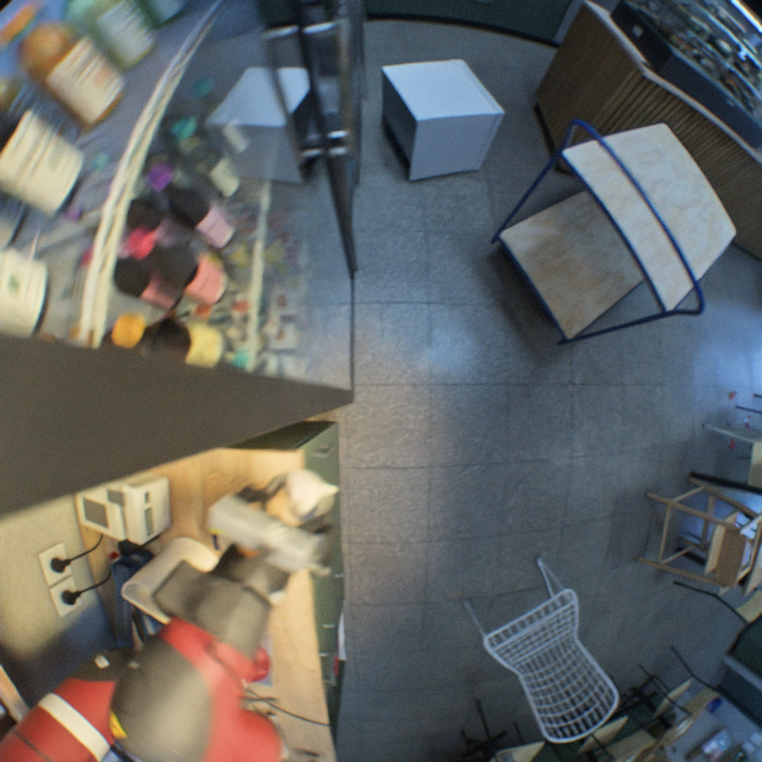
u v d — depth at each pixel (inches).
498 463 58.90
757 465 41.09
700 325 58.86
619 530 58.86
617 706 58.86
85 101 4.26
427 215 58.86
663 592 58.86
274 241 25.42
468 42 58.86
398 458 58.86
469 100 39.85
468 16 53.18
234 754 4.84
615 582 58.86
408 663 58.86
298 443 28.84
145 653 5.49
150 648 5.67
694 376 58.86
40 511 15.91
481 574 58.86
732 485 43.36
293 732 22.64
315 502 14.79
